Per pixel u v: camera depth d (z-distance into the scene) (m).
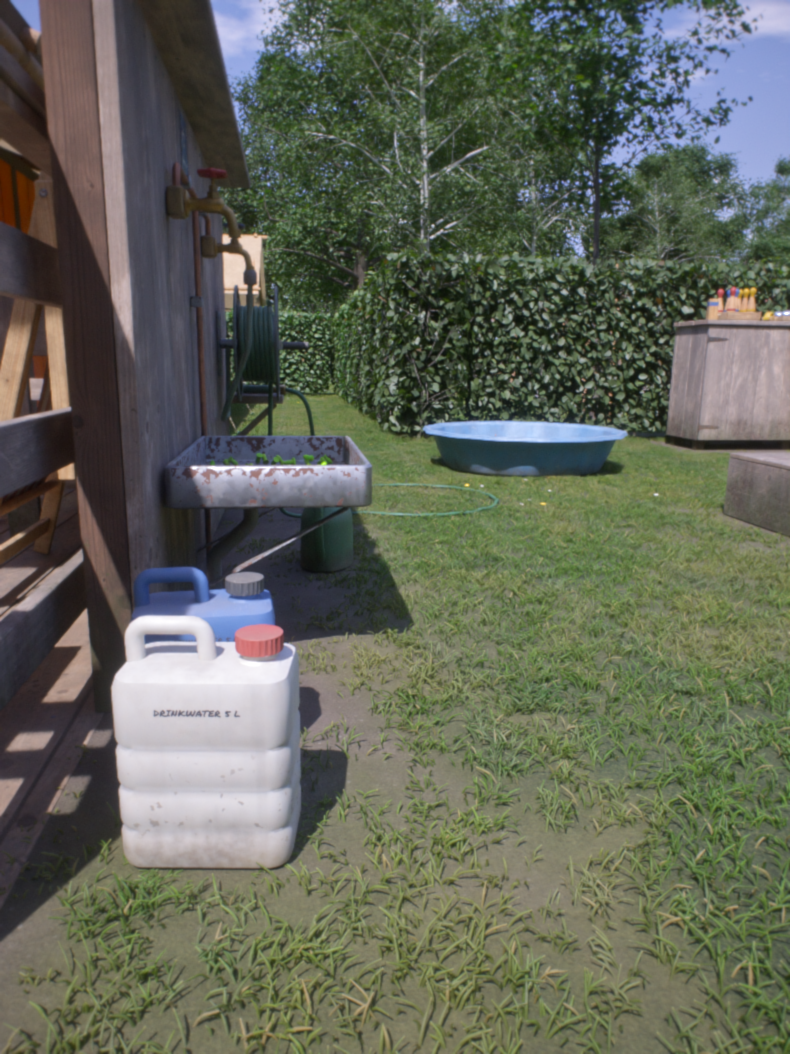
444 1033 0.656
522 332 5.609
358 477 1.334
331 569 2.087
